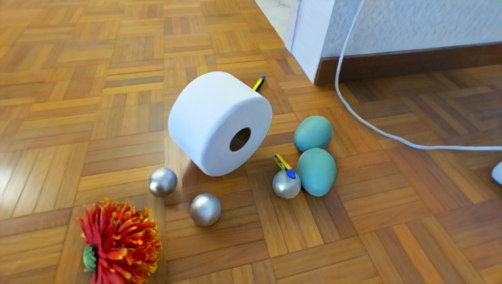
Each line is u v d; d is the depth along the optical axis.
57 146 0.426
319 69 0.543
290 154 0.436
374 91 0.573
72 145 0.429
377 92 0.571
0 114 0.473
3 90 0.521
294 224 0.350
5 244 0.315
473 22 0.565
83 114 0.482
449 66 0.638
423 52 0.579
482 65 0.668
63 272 0.296
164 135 0.454
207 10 0.855
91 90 0.533
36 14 0.782
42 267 0.299
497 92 0.593
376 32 0.520
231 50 0.673
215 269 0.306
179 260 0.311
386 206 0.374
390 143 0.463
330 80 0.573
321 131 0.401
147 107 0.503
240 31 0.754
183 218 0.349
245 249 0.324
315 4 0.515
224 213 0.357
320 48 0.524
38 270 0.296
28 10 0.800
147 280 0.281
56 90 0.529
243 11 0.861
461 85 0.607
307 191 0.362
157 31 0.733
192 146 0.324
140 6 0.858
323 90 0.567
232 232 0.338
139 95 0.528
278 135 0.465
